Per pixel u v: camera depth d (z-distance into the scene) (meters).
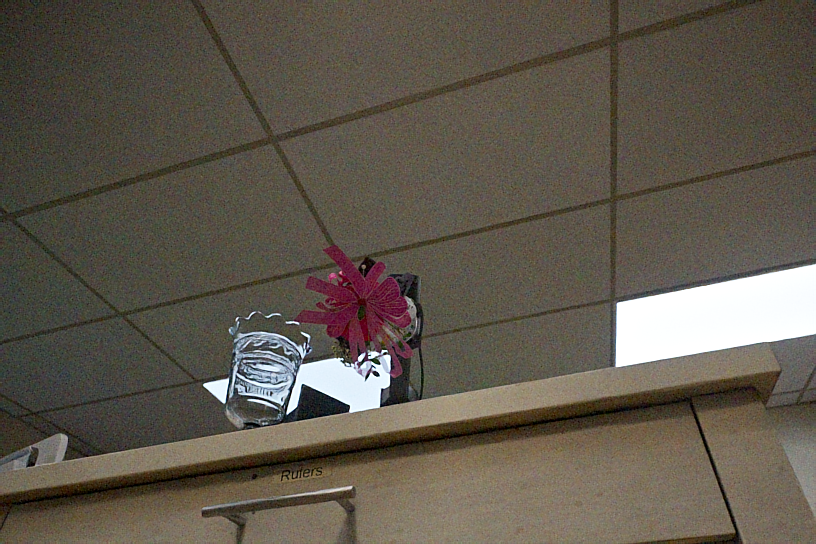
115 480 0.627
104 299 2.518
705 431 0.482
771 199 2.148
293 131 1.860
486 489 0.508
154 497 0.614
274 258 2.340
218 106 1.785
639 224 2.236
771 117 1.863
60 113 1.791
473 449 0.537
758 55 1.693
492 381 3.170
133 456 0.632
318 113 1.812
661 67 1.716
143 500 0.616
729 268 2.458
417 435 0.555
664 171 2.030
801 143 1.948
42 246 2.249
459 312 2.660
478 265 2.403
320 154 1.936
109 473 0.626
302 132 1.863
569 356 2.985
